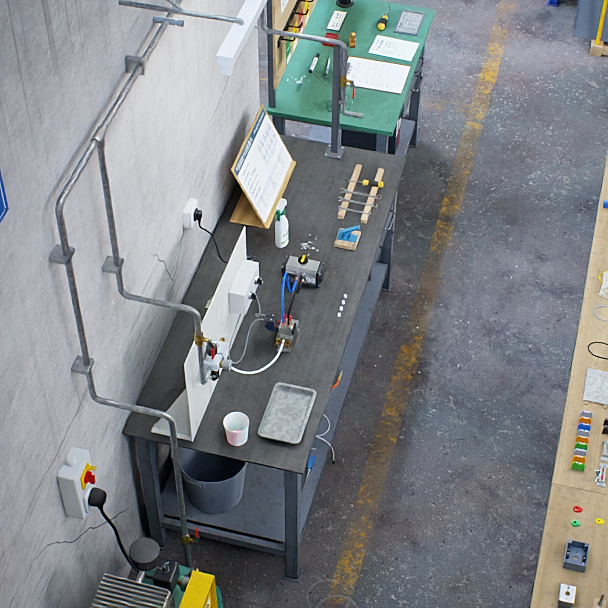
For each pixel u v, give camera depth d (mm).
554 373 5948
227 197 5580
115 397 4589
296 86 6028
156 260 4746
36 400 3837
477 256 6464
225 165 5440
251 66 5532
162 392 4847
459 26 7801
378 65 6135
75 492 4178
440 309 6218
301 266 5175
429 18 6405
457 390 5879
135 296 4269
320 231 5438
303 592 5171
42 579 4202
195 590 4203
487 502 5465
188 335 5041
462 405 5820
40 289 3695
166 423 4687
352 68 6118
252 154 5415
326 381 4885
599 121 7191
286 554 5089
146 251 4605
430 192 6785
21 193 3428
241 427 4715
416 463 5603
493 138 7086
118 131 4069
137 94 4174
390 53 6205
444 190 6796
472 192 6786
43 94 3438
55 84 3503
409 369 5963
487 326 6145
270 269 5286
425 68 7514
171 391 4851
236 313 4973
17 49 3222
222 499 5125
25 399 3749
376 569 5243
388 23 6375
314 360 4956
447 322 6161
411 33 6308
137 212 4418
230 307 4828
